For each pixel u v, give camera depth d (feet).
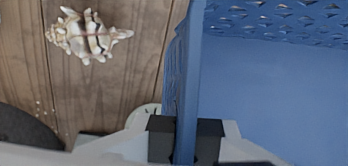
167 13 1.257
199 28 0.256
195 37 0.256
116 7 1.231
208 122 0.316
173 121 0.319
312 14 0.390
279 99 0.629
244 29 0.534
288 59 0.630
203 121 0.319
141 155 0.288
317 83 0.635
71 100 1.639
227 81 0.621
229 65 0.621
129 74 1.506
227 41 0.620
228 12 0.429
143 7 1.234
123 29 1.312
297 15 0.405
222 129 0.298
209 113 0.619
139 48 1.390
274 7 0.381
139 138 0.280
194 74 0.256
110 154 0.235
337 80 0.639
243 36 0.600
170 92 0.454
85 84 1.551
